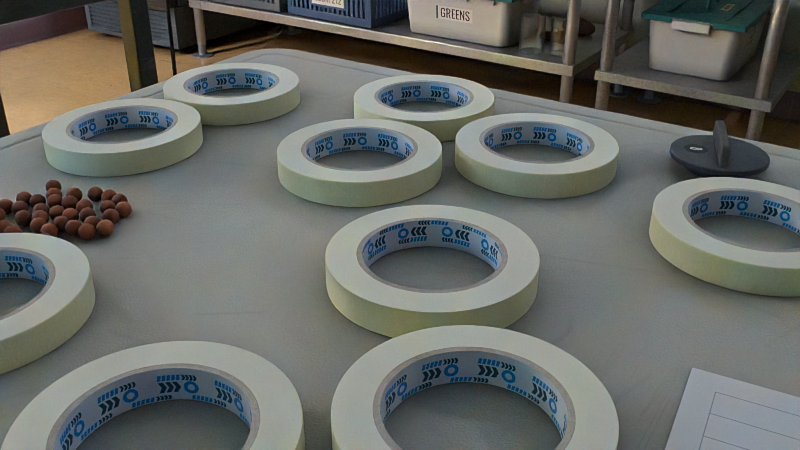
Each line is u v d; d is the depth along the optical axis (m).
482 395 0.368
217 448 0.338
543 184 0.541
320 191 0.535
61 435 0.323
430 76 0.722
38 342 0.388
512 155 0.612
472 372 0.373
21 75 3.208
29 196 0.532
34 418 0.327
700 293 0.443
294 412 0.330
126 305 0.432
